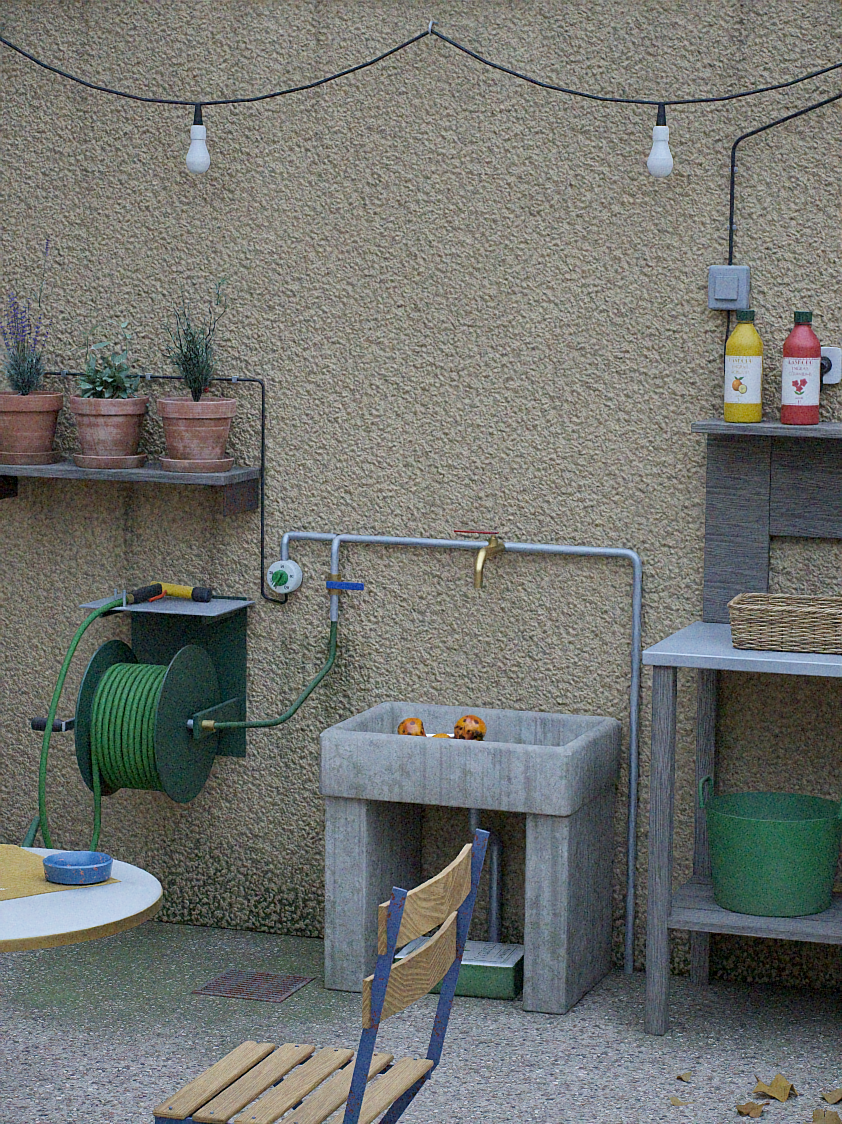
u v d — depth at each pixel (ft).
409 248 21.542
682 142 20.755
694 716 21.187
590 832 20.762
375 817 20.904
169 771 21.445
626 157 20.902
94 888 14.262
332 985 20.935
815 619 19.466
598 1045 19.641
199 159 21.578
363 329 21.751
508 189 21.214
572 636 21.460
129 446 21.951
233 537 22.306
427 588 21.802
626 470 21.167
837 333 20.522
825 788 20.929
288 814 22.406
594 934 21.024
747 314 20.287
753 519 20.772
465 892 13.948
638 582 21.137
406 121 21.424
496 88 21.164
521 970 20.910
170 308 22.250
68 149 22.401
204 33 21.888
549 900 20.285
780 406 20.721
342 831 20.766
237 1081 13.855
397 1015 20.316
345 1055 14.308
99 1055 19.262
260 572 22.264
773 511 20.715
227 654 22.404
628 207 20.931
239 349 22.096
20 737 23.160
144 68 22.102
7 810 23.277
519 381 21.370
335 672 22.150
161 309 22.276
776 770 21.033
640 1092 18.597
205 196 22.055
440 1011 14.257
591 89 20.933
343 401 21.861
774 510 20.712
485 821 21.874
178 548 22.472
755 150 20.582
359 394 21.811
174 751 21.515
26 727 23.128
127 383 21.904
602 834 21.093
